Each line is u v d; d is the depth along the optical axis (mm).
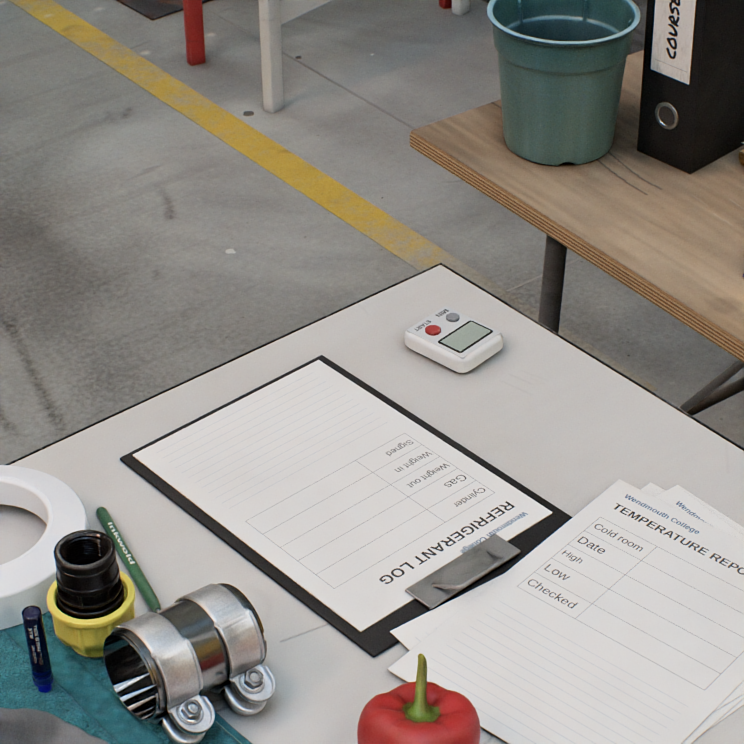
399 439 1615
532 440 1619
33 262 3241
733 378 2937
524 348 1733
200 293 3153
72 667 1390
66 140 3606
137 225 3338
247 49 3924
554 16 2047
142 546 1510
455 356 1693
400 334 1754
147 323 3081
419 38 3958
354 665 1396
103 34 3997
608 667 1385
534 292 3145
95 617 1370
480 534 1511
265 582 1473
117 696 1365
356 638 1415
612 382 1688
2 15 4094
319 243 3280
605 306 3108
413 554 1492
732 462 1590
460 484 1564
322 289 3159
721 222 1915
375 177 3469
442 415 1650
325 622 1435
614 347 3010
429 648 1403
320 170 3493
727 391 2425
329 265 3220
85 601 1364
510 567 1479
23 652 1403
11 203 3410
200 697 1322
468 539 1506
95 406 2894
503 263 3220
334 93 3751
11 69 3868
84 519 1484
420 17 4046
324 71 3833
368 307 1791
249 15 4065
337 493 1556
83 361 2994
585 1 2030
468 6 4059
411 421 1636
